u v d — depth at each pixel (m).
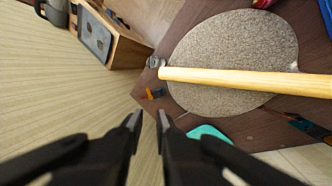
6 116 0.236
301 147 0.159
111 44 0.533
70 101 0.354
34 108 0.278
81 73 0.477
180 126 0.265
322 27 0.105
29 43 0.407
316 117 0.137
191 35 0.157
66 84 0.389
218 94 0.175
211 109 0.192
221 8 0.134
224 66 0.153
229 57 0.146
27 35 0.428
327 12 0.098
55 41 0.512
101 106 0.422
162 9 0.783
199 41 0.155
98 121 0.370
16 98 0.268
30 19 0.504
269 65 0.129
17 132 0.230
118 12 0.970
